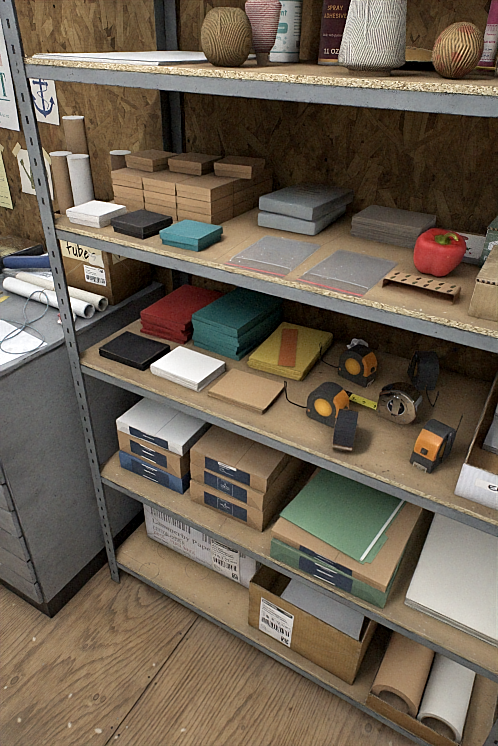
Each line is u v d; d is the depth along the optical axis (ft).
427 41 3.350
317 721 4.714
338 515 4.212
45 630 5.371
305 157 4.099
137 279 5.179
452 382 4.111
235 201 3.822
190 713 4.748
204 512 4.578
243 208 3.947
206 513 4.569
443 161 3.619
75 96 4.959
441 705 4.142
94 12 4.452
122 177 3.837
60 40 4.756
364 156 3.870
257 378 4.015
